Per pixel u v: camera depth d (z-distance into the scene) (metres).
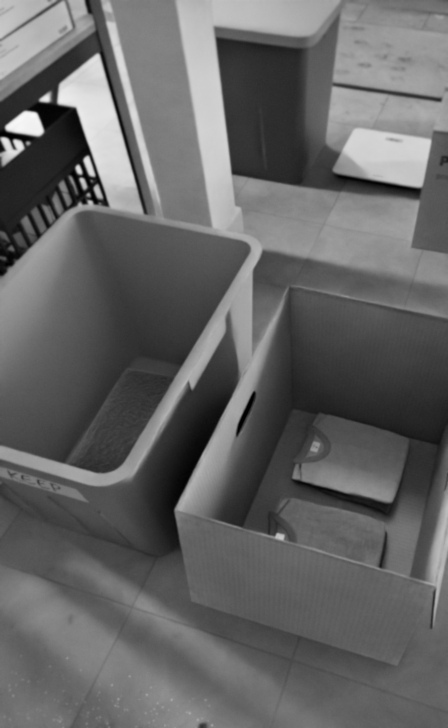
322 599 0.694
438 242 1.436
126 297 1.110
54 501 0.834
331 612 0.711
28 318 0.910
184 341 1.162
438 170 1.280
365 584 0.637
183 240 0.953
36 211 1.148
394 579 0.611
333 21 1.397
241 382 0.770
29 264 0.886
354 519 0.940
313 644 0.891
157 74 1.016
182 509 0.674
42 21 0.907
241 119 1.506
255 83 1.408
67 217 0.950
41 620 0.913
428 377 0.953
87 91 1.979
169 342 1.179
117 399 1.088
